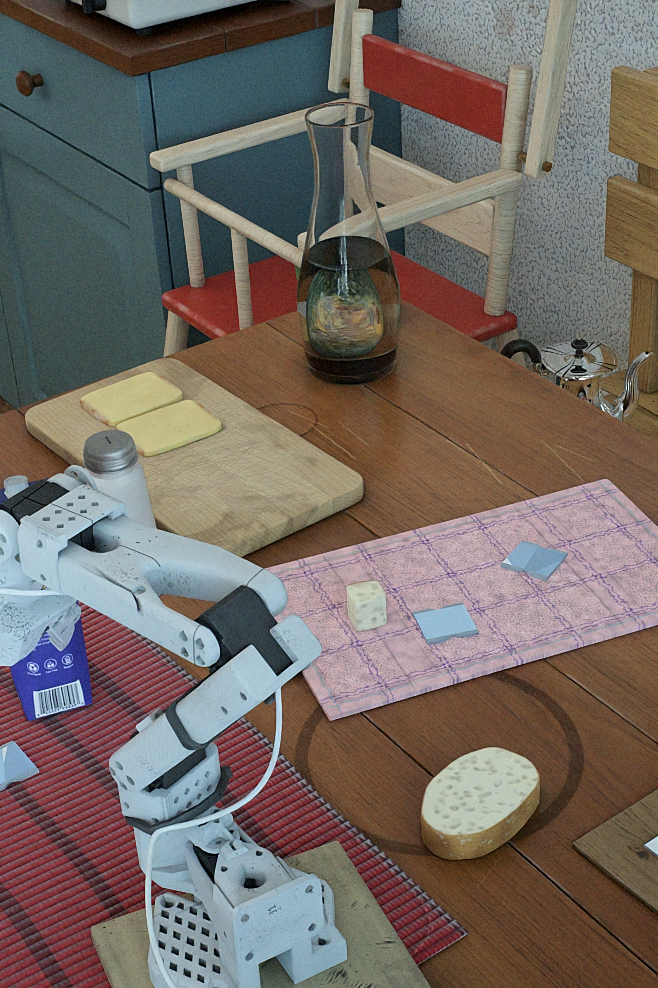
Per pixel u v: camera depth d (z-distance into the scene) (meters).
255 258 2.269
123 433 1.213
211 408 1.428
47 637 1.075
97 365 2.490
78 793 1.045
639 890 0.947
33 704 1.096
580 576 1.210
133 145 2.118
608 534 1.254
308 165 2.254
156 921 0.908
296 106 2.201
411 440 1.396
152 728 0.823
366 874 0.970
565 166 2.053
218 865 0.864
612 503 1.290
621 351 2.087
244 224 1.901
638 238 1.909
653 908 0.937
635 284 1.972
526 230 2.164
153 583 0.821
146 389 1.451
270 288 2.106
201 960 0.885
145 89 2.062
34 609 0.904
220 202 2.196
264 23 2.106
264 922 0.835
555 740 1.066
